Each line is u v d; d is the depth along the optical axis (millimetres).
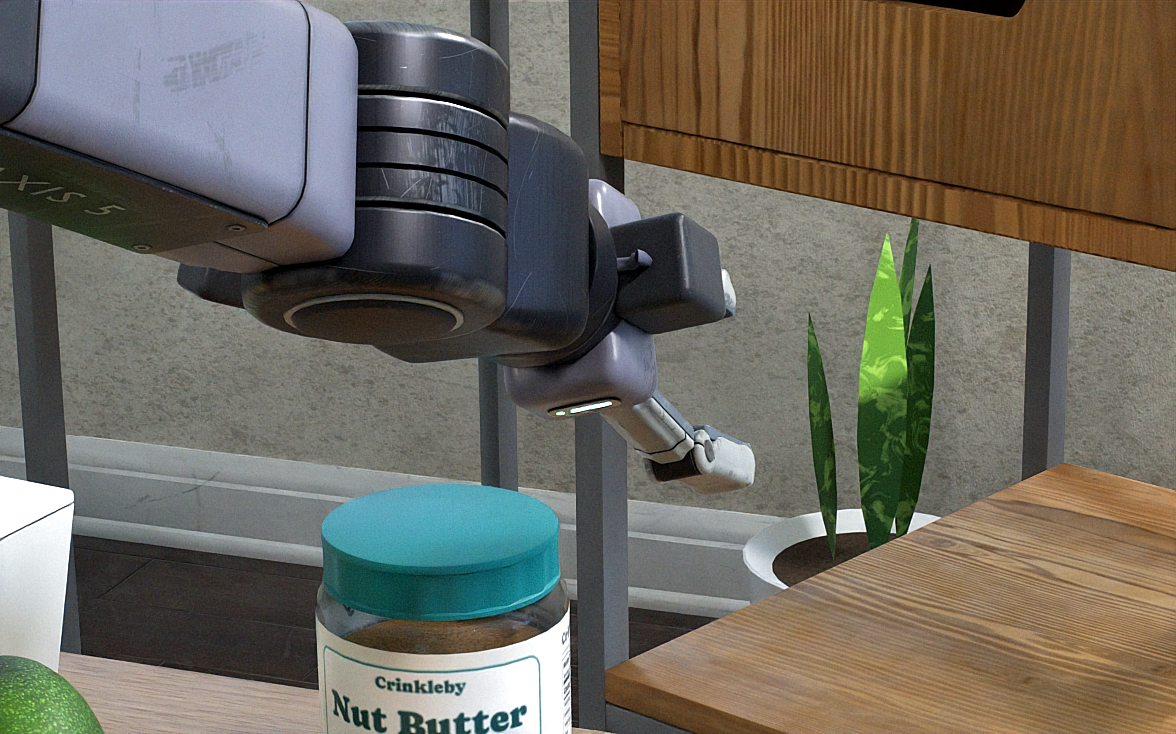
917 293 3025
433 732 936
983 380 3027
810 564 2829
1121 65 1496
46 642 1042
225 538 3376
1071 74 1517
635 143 1733
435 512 967
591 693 1867
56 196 585
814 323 3074
